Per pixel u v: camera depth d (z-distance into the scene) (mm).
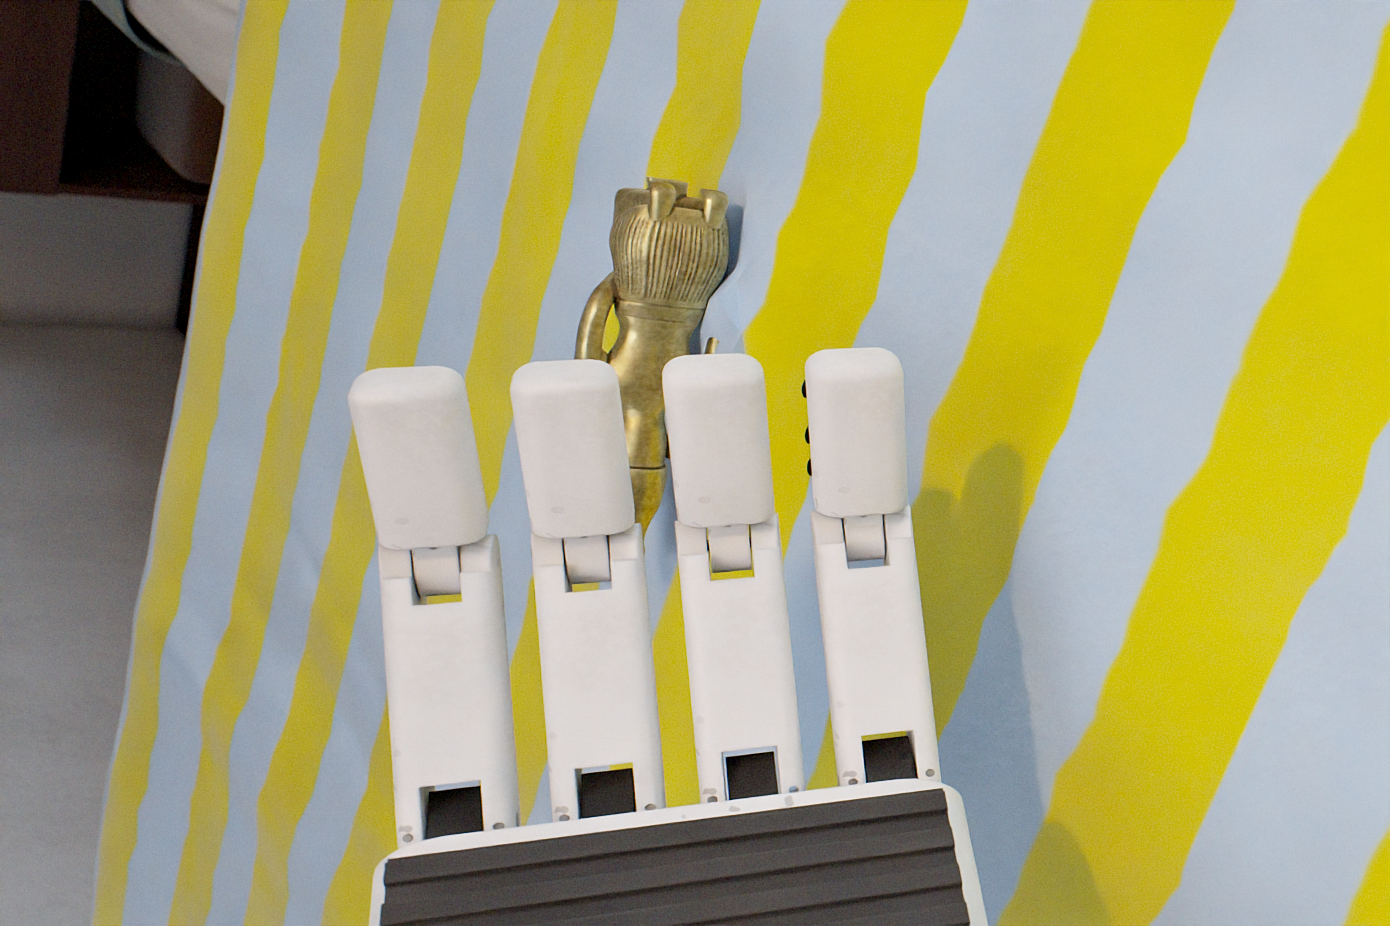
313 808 551
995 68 308
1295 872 264
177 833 647
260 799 578
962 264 317
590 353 356
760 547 263
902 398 260
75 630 2124
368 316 512
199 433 599
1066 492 297
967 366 315
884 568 267
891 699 263
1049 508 301
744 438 252
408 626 244
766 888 233
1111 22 288
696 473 252
